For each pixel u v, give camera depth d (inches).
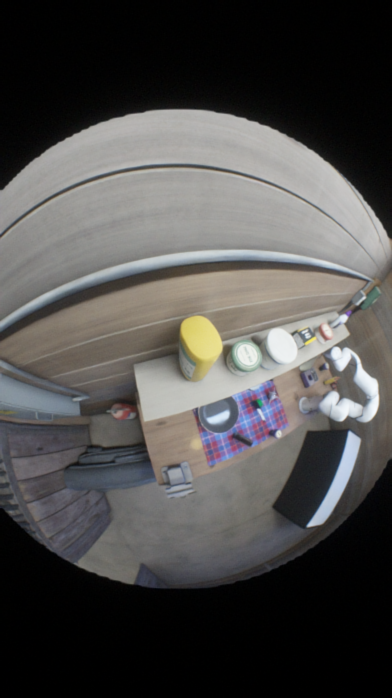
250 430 31.16
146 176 3.38
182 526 39.37
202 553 28.61
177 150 2.43
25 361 10.84
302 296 15.55
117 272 6.56
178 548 31.36
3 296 4.71
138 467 39.58
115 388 28.39
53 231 3.90
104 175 2.81
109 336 12.62
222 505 44.54
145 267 6.80
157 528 38.40
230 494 47.07
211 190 4.41
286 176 3.04
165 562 24.12
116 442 57.97
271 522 35.01
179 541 34.20
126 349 15.66
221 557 25.17
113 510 41.62
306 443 52.25
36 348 10.07
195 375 13.76
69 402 24.81
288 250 8.33
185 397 17.85
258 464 52.90
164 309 11.70
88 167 2.13
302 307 18.57
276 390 35.28
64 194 2.74
